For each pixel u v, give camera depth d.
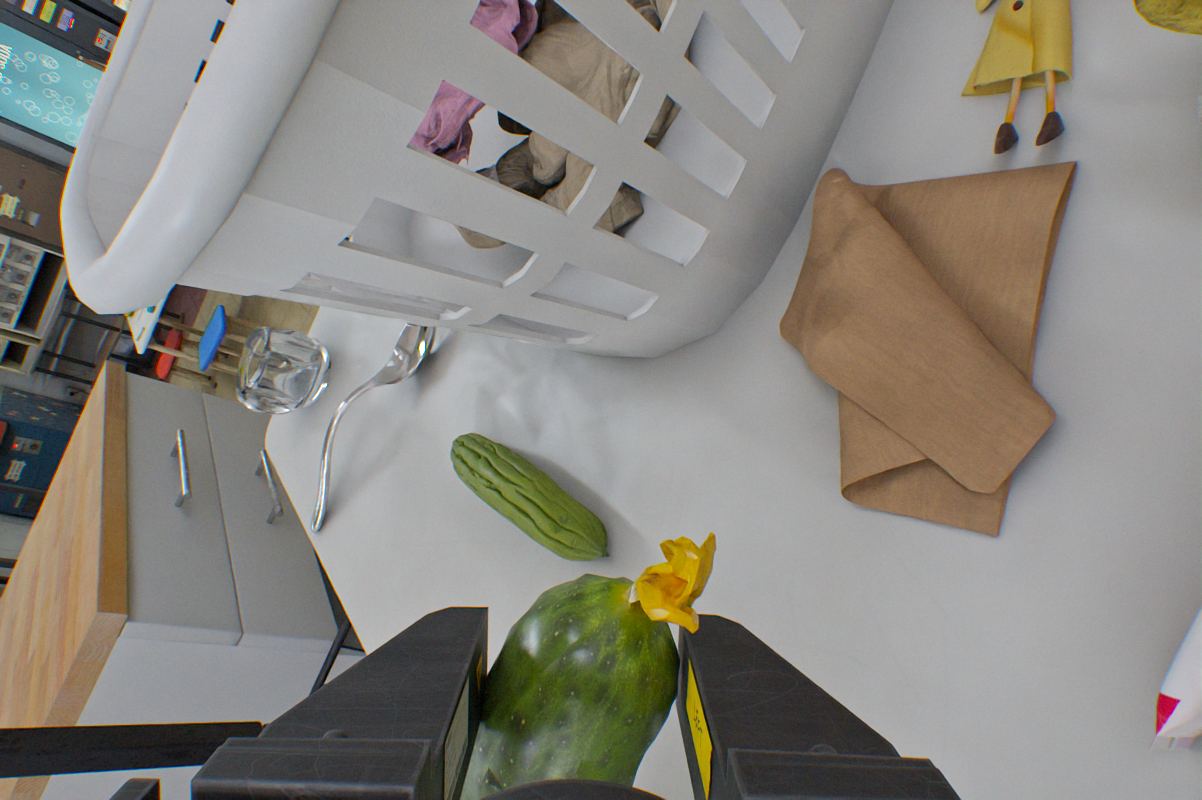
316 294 0.322
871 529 0.325
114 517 1.180
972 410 0.289
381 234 0.748
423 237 0.741
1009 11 0.333
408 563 0.595
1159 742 0.207
